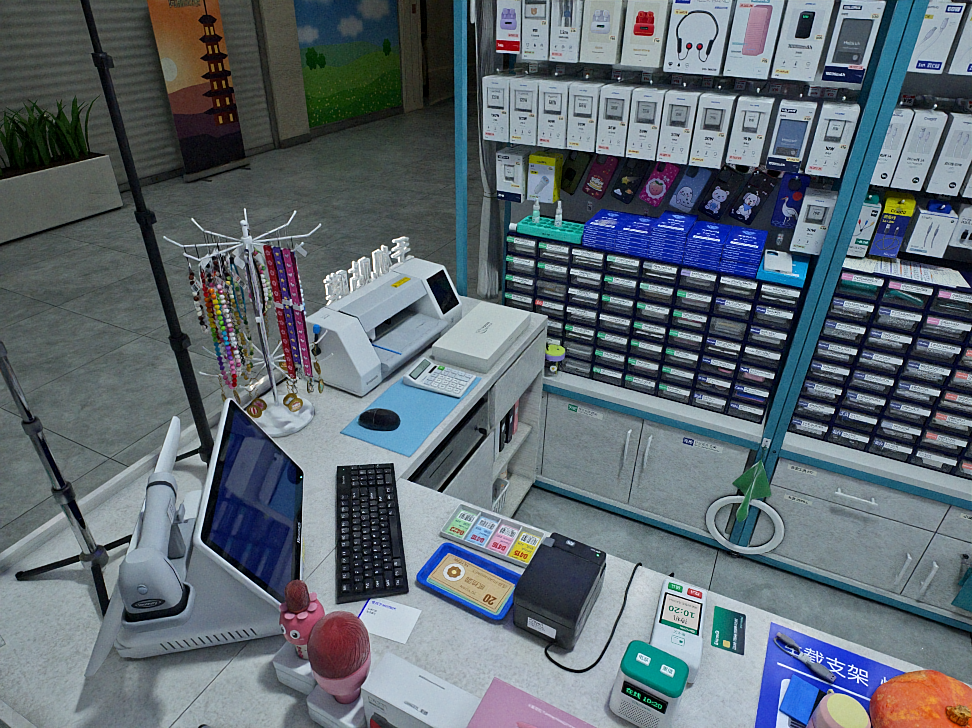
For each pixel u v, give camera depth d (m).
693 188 1.961
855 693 0.960
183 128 5.959
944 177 1.557
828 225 1.750
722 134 1.711
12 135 4.681
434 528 1.245
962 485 1.773
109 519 1.245
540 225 2.073
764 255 1.885
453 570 1.150
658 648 0.966
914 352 1.723
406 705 0.811
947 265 1.720
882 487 1.858
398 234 4.989
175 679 0.962
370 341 1.672
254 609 1.008
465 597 1.101
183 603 0.789
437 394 1.645
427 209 5.551
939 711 0.835
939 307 1.626
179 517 0.844
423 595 1.108
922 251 1.656
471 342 1.786
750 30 1.578
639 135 1.812
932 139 1.532
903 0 1.310
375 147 7.594
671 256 1.885
